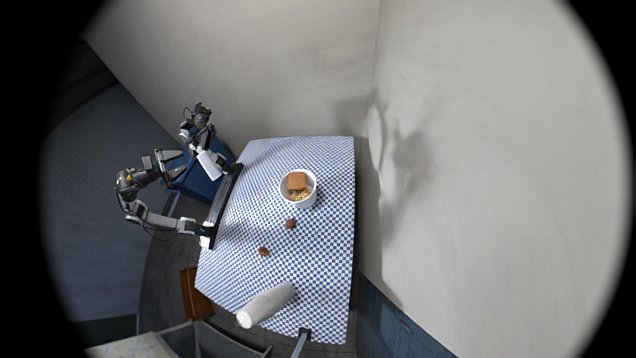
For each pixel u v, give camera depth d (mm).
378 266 579
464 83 104
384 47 362
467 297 91
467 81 97
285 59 554
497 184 86
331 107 950
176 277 820
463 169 152
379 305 444
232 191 681
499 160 81
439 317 123
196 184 761
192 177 710
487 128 91
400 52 261
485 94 76
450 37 79
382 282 481
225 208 619
